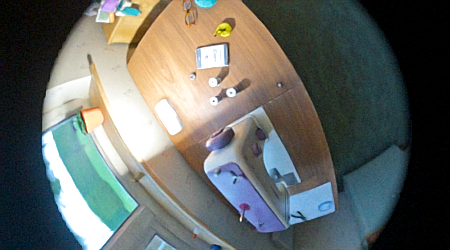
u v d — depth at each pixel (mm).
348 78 771
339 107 901
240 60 379
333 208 488
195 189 617
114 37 443
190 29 374
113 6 246
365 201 646
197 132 541
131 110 506
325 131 1031
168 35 402
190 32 379
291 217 595
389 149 737
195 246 547
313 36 749
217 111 475
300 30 766
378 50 498
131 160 444
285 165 476
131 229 363
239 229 700
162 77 486
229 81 418
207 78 435
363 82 714
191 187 604
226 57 378
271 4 732
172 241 489
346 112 889
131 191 469
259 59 361
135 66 505
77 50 274
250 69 382
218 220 621
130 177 489
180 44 407
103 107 386
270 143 459
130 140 427
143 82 527
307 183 480
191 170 657
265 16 802
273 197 291
